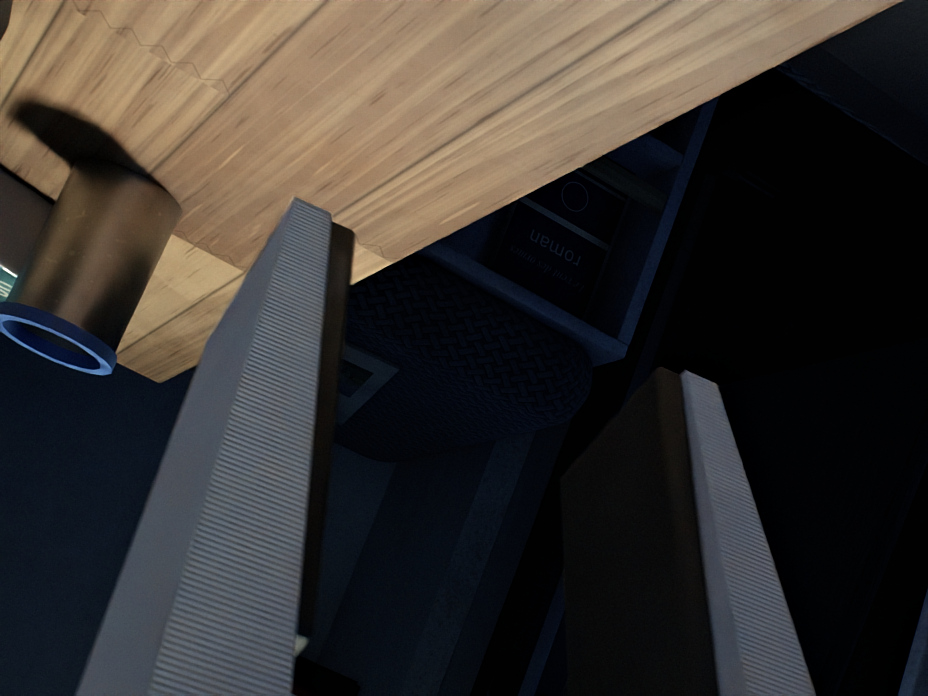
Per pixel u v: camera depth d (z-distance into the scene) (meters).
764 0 0.280
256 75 0.380
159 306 0.584
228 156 0.432
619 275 1.652
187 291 0.555
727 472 0.105
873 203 1.808
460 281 1.528
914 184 1.751
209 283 0.538
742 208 2.092
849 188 1.871
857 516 1.378
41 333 0.481
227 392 0.089
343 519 1.986
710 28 0.294
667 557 0.099
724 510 0.101
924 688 0.843
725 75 0.306
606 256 1.696
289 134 0.404
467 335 1.518
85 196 0.464
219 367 0.097
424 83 0.353
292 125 0.399
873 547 1.335
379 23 0.336
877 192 1.811
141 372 0.684
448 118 0.365
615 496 0.109
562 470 1.792
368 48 0.348
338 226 0.103
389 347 1.537
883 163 1.830
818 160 2.048
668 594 0.097
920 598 1.317
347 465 2.000
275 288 0.094
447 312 1.510
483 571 1.752
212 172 0.447
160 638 0.072
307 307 0.094
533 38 0.319
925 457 1.367
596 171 1.605
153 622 0.076
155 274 0.551
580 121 0.343
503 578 1.754
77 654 1.826
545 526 1.772
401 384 1.631
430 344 1.515
